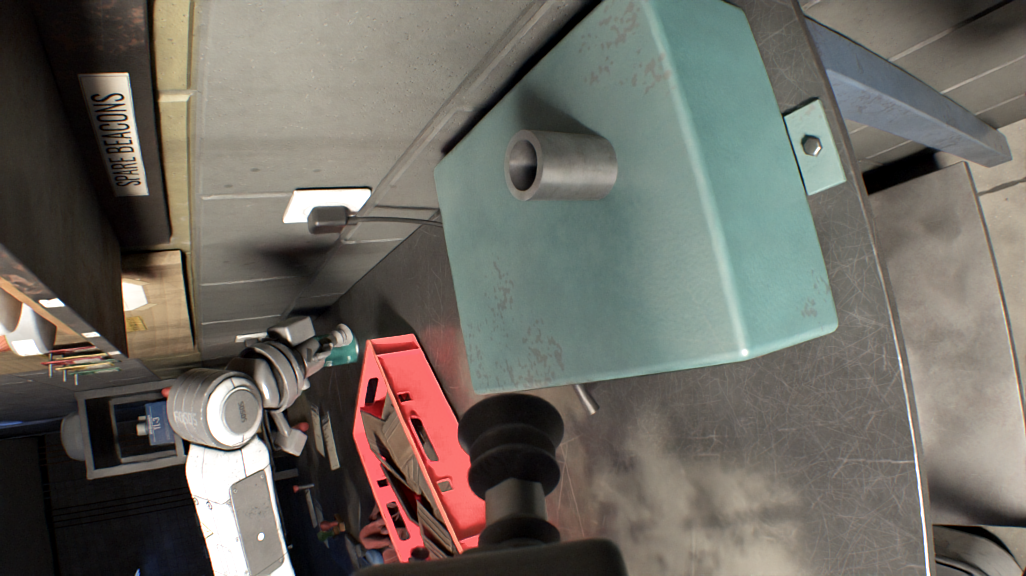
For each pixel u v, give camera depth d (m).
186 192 0.498
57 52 0.244
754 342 0.241
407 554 0.794
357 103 0.417
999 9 0.387
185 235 0.613
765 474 0.340
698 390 0.386
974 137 0.612
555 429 0.123
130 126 0.338
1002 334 0.691
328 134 0.458
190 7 0.264
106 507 9.607
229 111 0.382
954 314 0.758
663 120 0.263
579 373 0.342
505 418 0.118
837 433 0.295
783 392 0.326
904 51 0.469
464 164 0.443
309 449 1.779
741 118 0.277
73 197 0.321
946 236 0.758
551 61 0.333
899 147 0.823
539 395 0.564
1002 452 0.692
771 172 0.280
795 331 0.260
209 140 0.416
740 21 0.305
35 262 0.224
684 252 0.262
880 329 0.269
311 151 0.482
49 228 0.255
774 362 0.330
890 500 0.266
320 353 0.545
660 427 0.421
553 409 0.122
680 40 0.265
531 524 0.098
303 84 0.372
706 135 0.256
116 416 5.980
